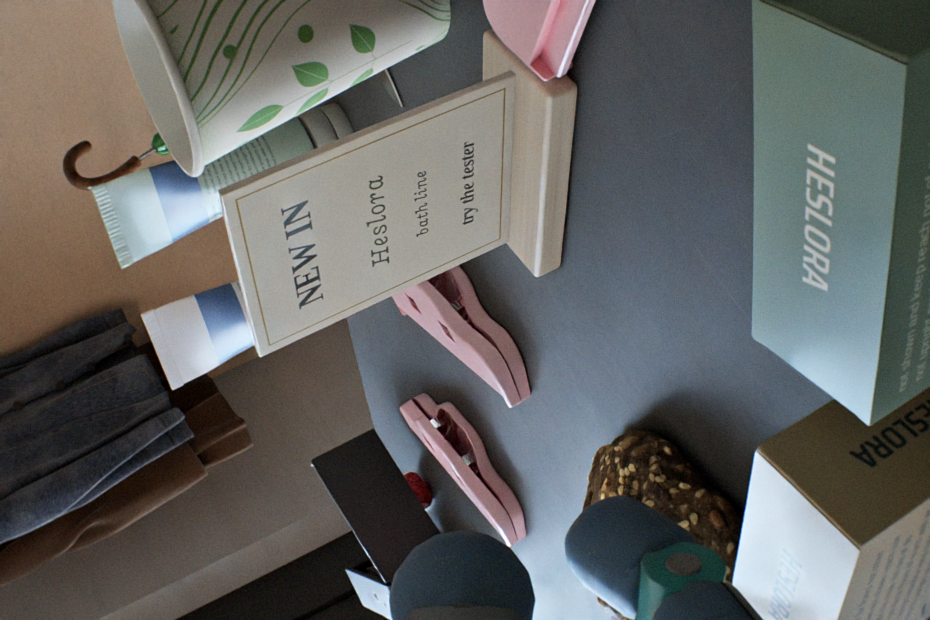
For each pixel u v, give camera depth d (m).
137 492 2.288
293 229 0.360
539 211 0.395
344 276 0.391
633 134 0.340
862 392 0.194
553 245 0.413
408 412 0.662
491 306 0.514
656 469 0.393
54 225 2.390
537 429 0.530
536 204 0.394
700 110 0.303
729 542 0.371
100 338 2.457
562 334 0.456
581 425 0.479
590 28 0.335
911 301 0.182
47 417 2.291
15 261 2.385
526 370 0.509
